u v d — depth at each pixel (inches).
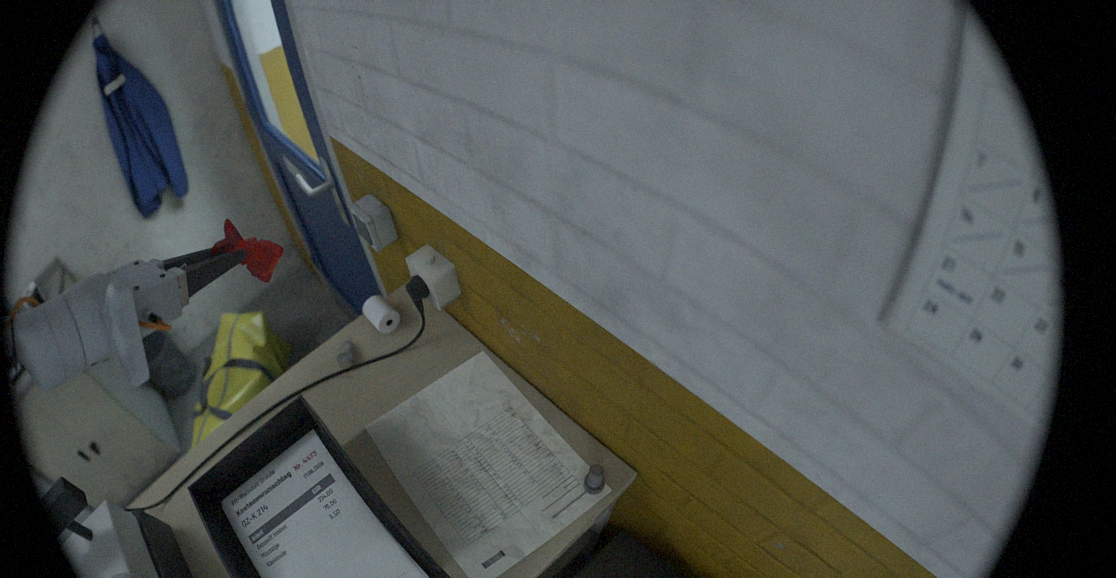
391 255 38.44
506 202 20.46
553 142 15.85
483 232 23.73
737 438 17.77
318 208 54.27
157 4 41.93
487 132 18.30
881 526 13.20
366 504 23.60
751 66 9.00
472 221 23.91
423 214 28.16
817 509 15.96
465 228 24.99
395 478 27.37
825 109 8.24
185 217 67.17
